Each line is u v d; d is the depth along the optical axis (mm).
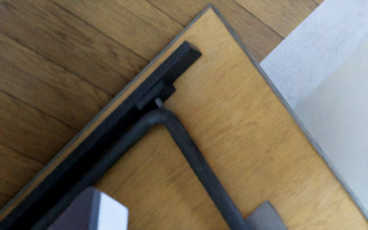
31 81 1552
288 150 1453
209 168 1480
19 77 1538
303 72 1659
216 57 1565
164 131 1570
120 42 1578
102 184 1597
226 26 1570
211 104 1542
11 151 1619
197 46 1589
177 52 1555
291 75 1672
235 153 1495
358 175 1513
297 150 1446
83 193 161
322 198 1404
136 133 1558
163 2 1566
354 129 1559
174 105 1576
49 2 1479
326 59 1642
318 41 1671
